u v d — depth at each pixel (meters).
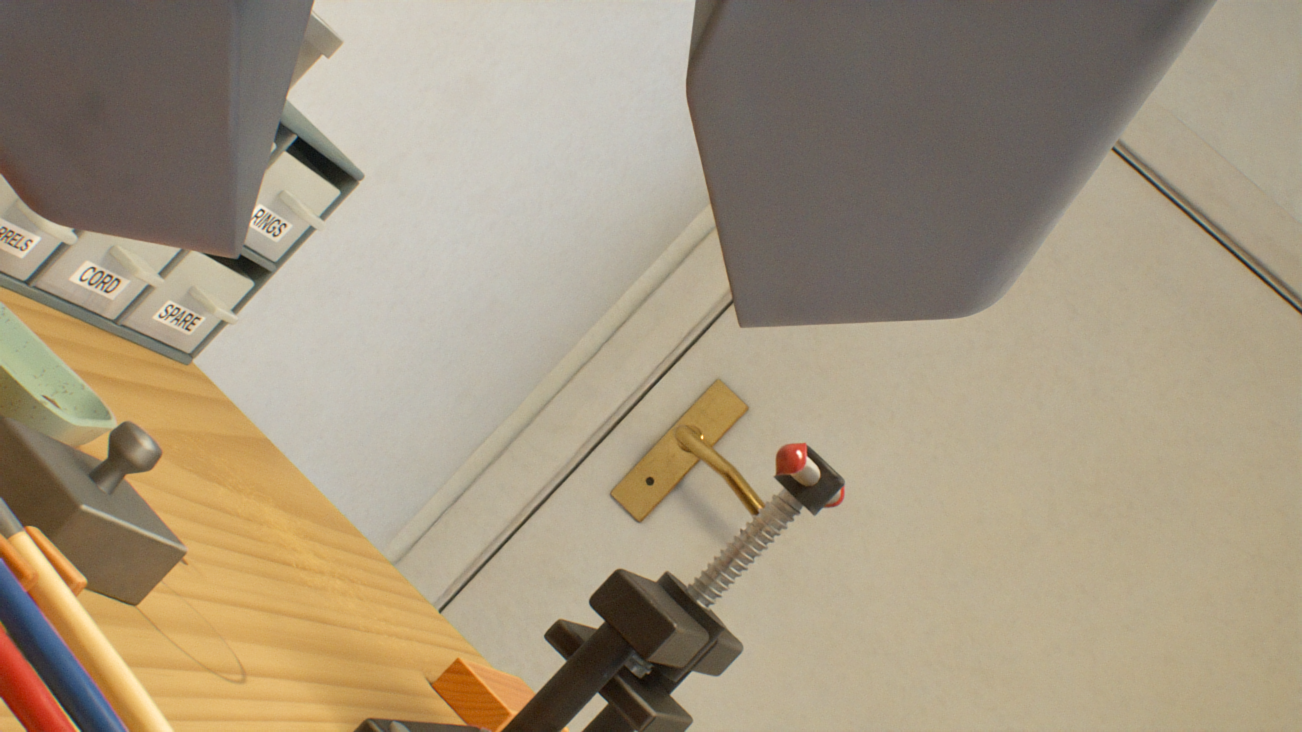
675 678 0.969
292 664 0.948
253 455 1.256
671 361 2.436
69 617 0.700
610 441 2.437
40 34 0.140
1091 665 2.319
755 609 2.385
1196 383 2.341
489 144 1.920
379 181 1.813
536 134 1.978
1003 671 2.333
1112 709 2.309
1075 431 2.355
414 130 1.795
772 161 0.143
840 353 2.408
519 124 1.937
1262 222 2.337
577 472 2.438
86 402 0.973
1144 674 2.309
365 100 1.699
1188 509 2.324
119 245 1.231
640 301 2.451
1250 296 2.344
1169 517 2.326
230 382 1.872
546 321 2.334
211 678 0.840
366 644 1.087
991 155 0.141
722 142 0.142
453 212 1.964
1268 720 2.282
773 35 0.134
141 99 0.144
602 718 1.032
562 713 0.910
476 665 1.138
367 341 2.024
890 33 0.133
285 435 2.037
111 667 0.696
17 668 0.629
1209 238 2.359
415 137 1.806
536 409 2.454
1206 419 2.334
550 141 2.012
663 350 2.428
